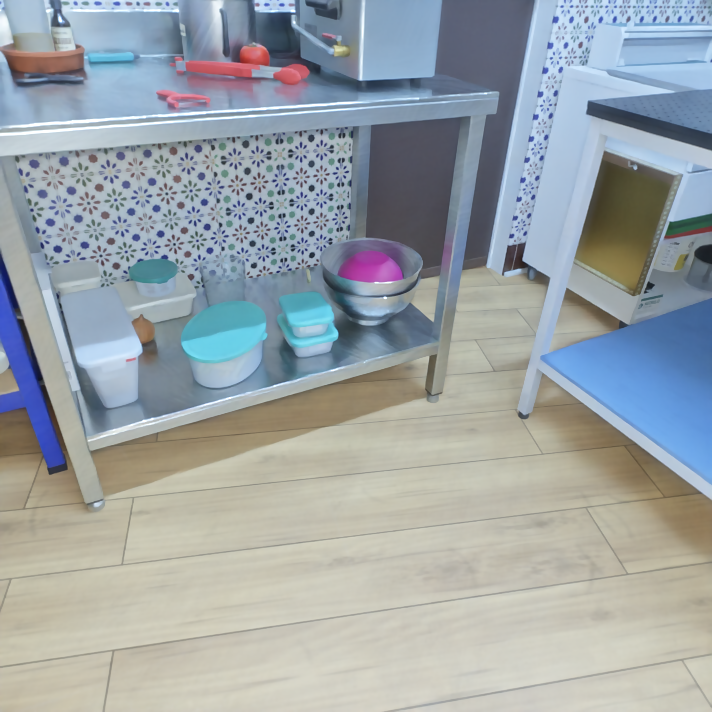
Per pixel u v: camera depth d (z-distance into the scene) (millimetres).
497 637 1131
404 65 1210
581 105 1951
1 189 913
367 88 1202
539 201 2221
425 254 2287
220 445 1532
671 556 1303
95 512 1337
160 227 1643
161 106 998
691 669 1096
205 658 1075
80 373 1395
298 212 1820
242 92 1120
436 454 1537
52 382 1120
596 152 1239
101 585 1188
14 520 1310
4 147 874
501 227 2349
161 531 1302
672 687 1067
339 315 1664
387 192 2054
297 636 1116
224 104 1030
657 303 2022
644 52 1936
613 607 1194
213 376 1406
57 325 1242
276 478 1445
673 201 1706
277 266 1887
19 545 1257
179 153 1563
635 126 1129
